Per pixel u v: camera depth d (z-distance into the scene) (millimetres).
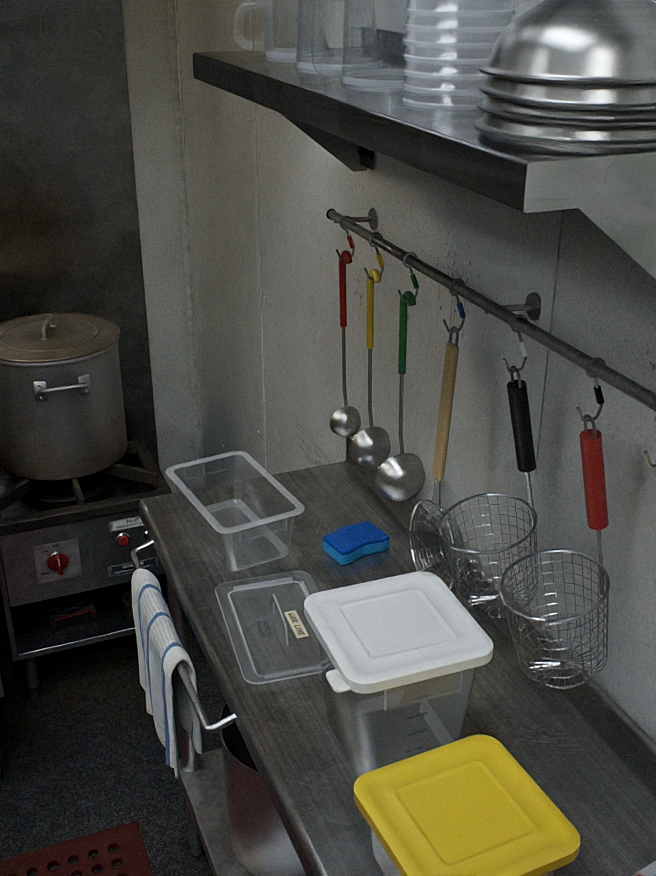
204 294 2995
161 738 1708
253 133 2313
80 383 2518
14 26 2639
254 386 2661
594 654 1302
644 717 1269
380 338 1841
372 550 1742
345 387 1839
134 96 2829
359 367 1958
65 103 2764
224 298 2794
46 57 2698
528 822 1078
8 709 2705
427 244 1606
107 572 2632
